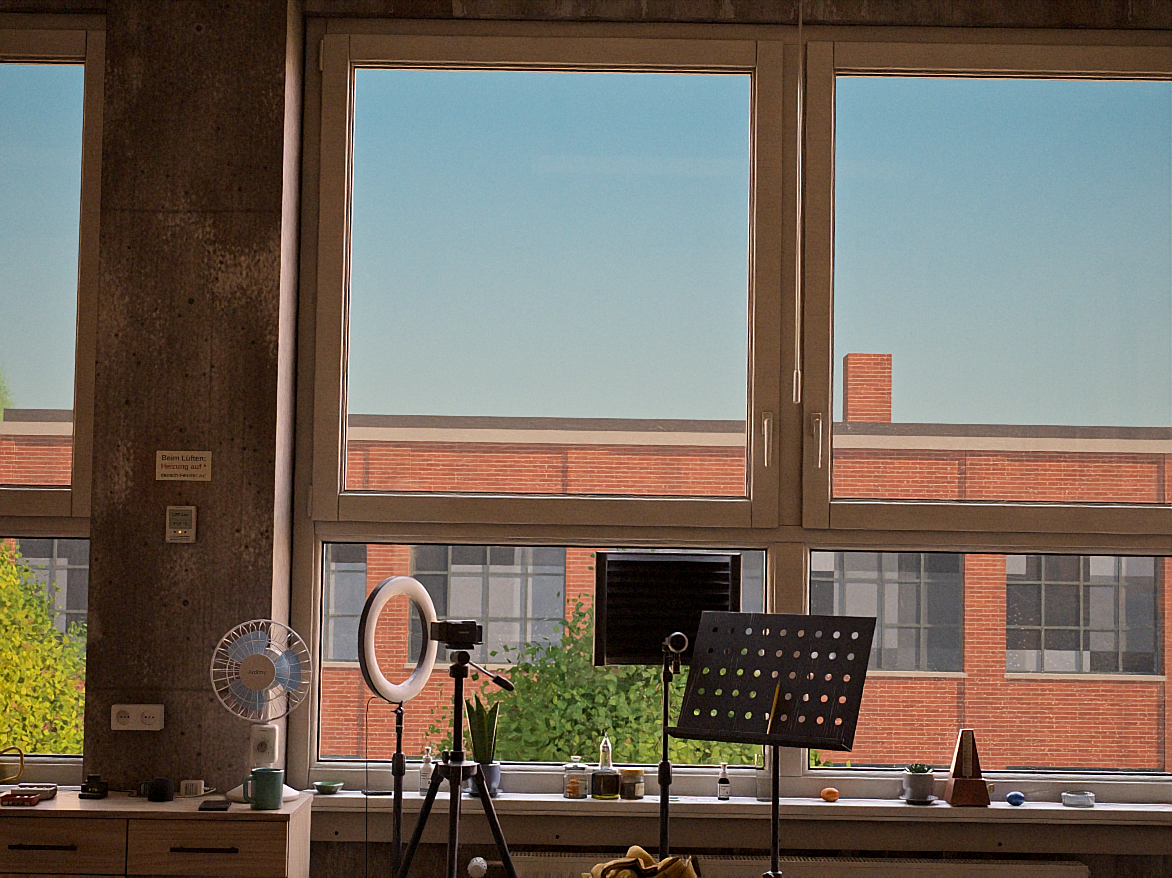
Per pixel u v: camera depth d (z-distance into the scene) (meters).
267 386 5.387
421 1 5.731
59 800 5.087
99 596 5.353
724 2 5.728
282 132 5.429
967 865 5.445
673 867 4.690
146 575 5.356
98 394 5.387
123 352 5.393
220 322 5.398
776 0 5.728
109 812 4.905
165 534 5.363
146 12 5.451
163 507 5.367
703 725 4.942
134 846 4.908
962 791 5.517
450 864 4.885
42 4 5.734
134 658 5.342
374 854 5.582
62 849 4.865
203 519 5.365
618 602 5.317
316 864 5.580
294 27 5.581
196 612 5.349
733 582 5.236
